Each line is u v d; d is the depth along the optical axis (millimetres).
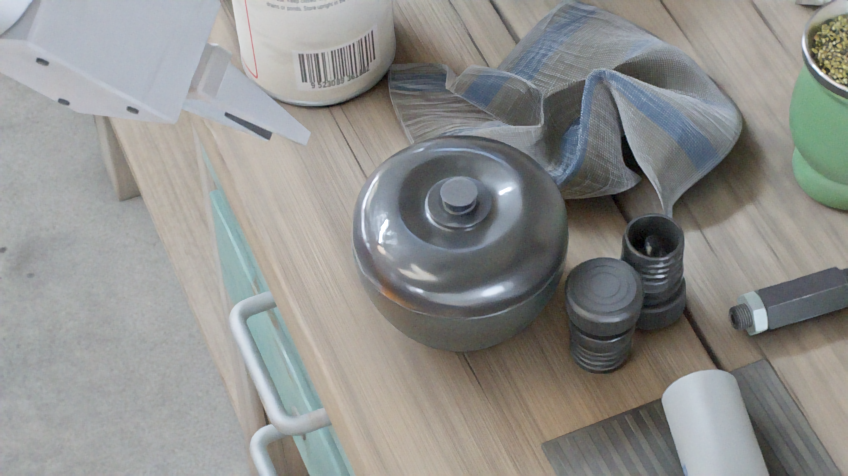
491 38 1310
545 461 1113
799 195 1224
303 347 1189
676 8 1322
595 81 1204
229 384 1958
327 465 1406
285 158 1253
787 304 1145
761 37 1304
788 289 1150
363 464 1121
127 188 2333
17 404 2179
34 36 870
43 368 2207
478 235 1090
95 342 2226
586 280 1110
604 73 1203
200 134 1308
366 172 1244
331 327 1173
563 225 1104
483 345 1119
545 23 1314
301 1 1202
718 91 1266
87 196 2354
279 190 1237
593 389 1142
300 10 1208
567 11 1321
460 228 1092
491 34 1312
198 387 2185
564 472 1105
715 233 1208
